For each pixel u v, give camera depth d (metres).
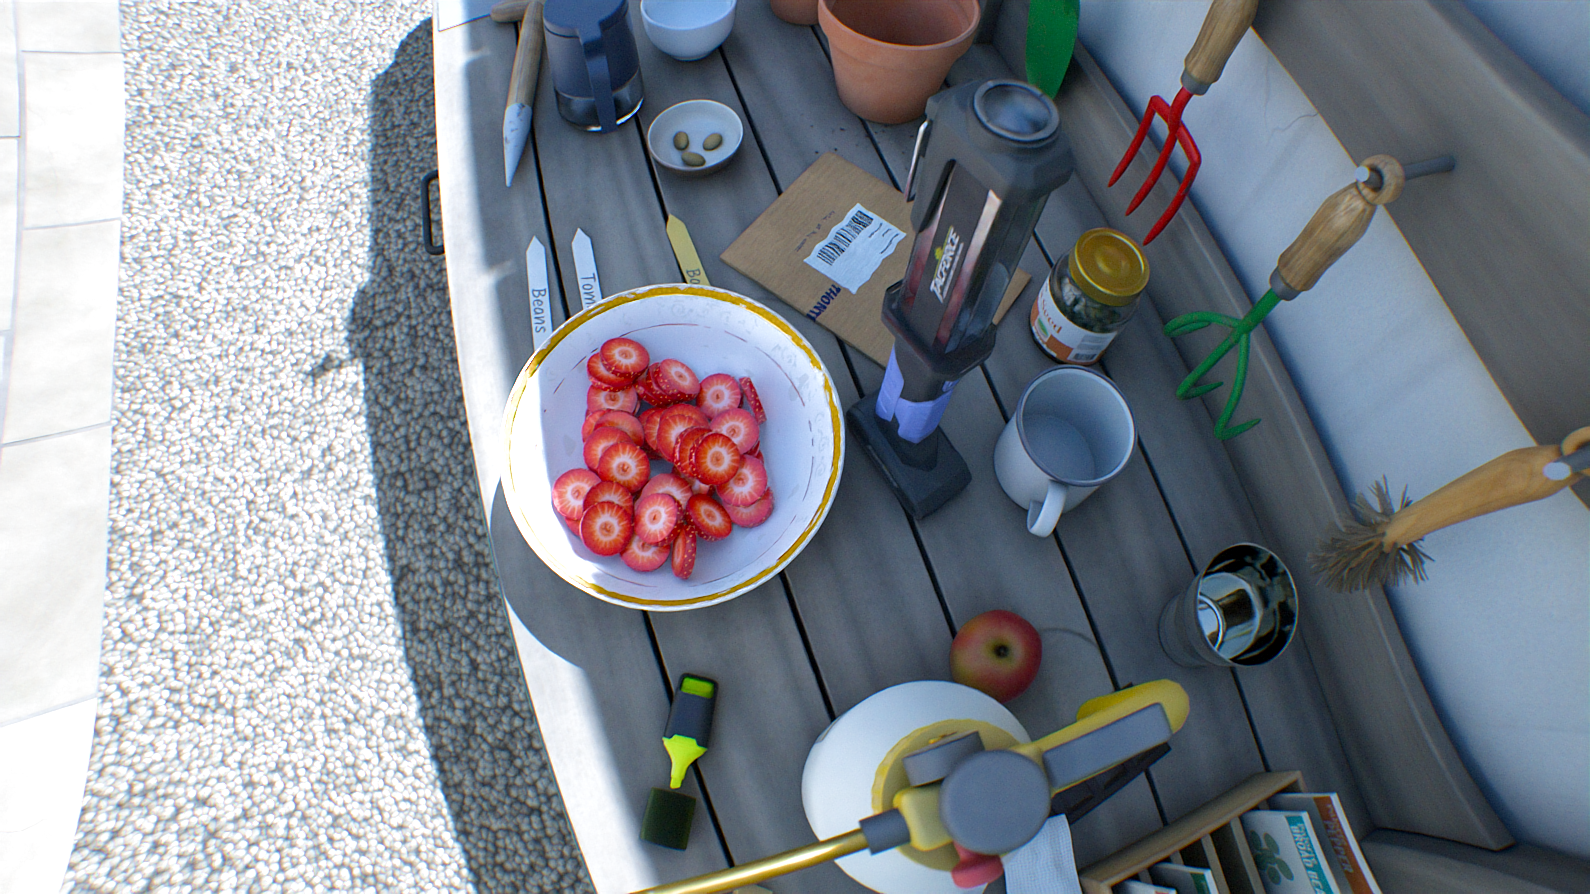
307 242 1.649
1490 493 0.327
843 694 0.553
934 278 0.403
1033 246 0.702
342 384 1.524
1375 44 0.366
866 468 0.616
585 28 0.599
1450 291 0.369
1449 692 0.468
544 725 0.529
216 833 1.173
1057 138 0.306
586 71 0.645
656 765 0.525
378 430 1.493
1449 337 0.412
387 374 1.539
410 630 1.355
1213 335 0.616
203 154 1.737
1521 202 0.322
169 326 1.544
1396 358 0.460
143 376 1.493
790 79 0.759
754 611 0.571
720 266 0.673
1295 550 0.575
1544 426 0.339
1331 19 0.386
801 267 0.672
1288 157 0.504
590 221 0.682
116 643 1.279
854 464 0.617
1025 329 0.670
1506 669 0.424
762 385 0.604
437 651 1.346
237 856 1.162
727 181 0.706
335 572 1.378
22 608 1.296
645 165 0.708
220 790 1.199
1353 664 0.523
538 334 0.637
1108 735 0.310
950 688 0.421
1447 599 0.456
